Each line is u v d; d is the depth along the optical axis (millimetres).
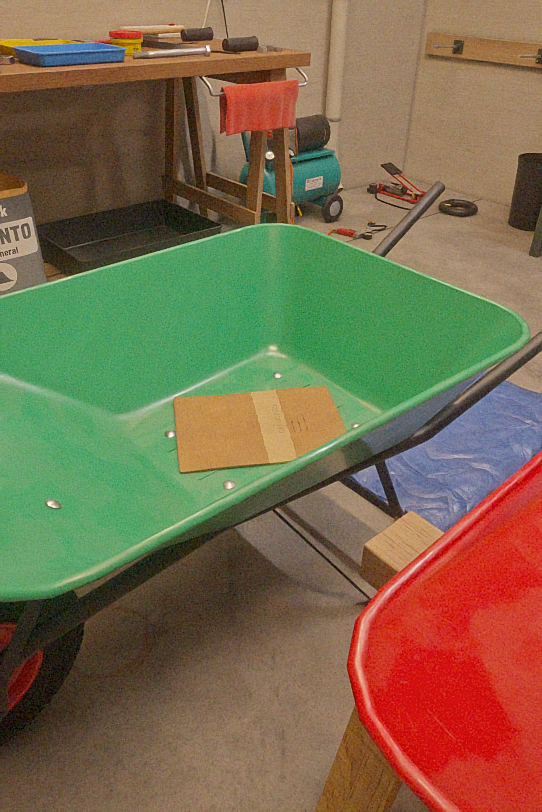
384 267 1167
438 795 381
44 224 2251
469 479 1483
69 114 2364
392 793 593
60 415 1020
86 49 1862
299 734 1015
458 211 3193
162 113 2611
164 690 1072
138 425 1107
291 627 1180
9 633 924
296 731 1019
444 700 413
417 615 463
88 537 711
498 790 376
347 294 1222
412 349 1121
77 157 2457
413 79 3520
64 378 1052
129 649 1134
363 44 3166
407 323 1130
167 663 1113
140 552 577
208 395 1190
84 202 2558
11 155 2292
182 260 1201
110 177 2584
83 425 1036
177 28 2349
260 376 1249
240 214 2376
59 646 954
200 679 1090
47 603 896
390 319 1154
